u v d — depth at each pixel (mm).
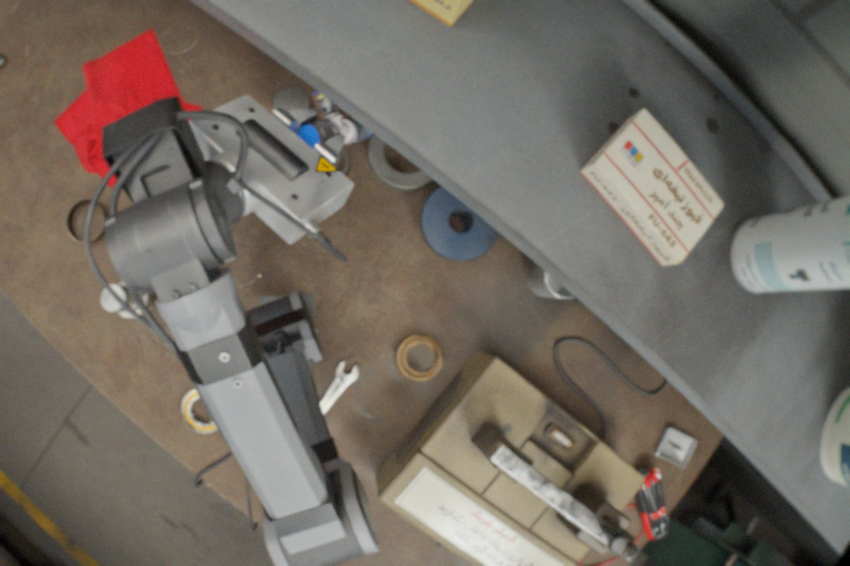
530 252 356
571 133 346
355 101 347
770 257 294
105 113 774
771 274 299
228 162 423
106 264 781
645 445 763
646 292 339
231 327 342
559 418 678
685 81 349
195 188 327
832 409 329
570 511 511
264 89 798
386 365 772
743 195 344
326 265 781
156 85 798
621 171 319
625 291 339
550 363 772
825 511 326
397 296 778
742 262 327
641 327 337
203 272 326
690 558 826
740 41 328
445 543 646
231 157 428
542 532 646
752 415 333
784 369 335
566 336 774
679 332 337
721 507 1555
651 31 352
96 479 1617
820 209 251
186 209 315
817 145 338
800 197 344
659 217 317
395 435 765
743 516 1599
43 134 795
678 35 337
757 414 333
